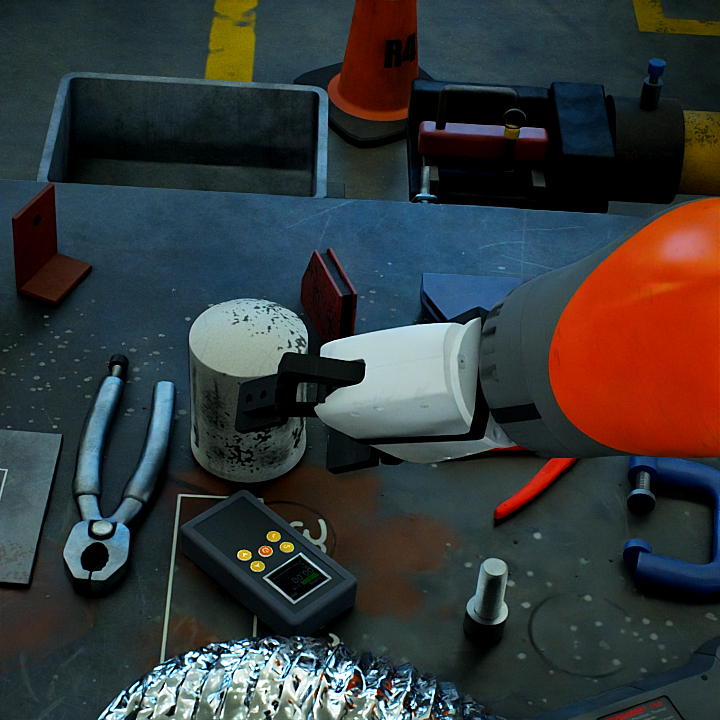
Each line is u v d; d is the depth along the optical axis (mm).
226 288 1574
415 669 898
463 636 1288
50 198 1541
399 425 1008
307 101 2249
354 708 855
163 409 1425
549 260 1638
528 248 1650
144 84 2232
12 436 1404
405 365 981
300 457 1405
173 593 1300
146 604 1290
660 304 847
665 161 2552
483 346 951
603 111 2604
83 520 1331
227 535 1312
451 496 1396
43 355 1489
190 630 1274
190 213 1654
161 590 1302
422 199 1769
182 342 1514
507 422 941
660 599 1329
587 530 1378
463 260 1629
